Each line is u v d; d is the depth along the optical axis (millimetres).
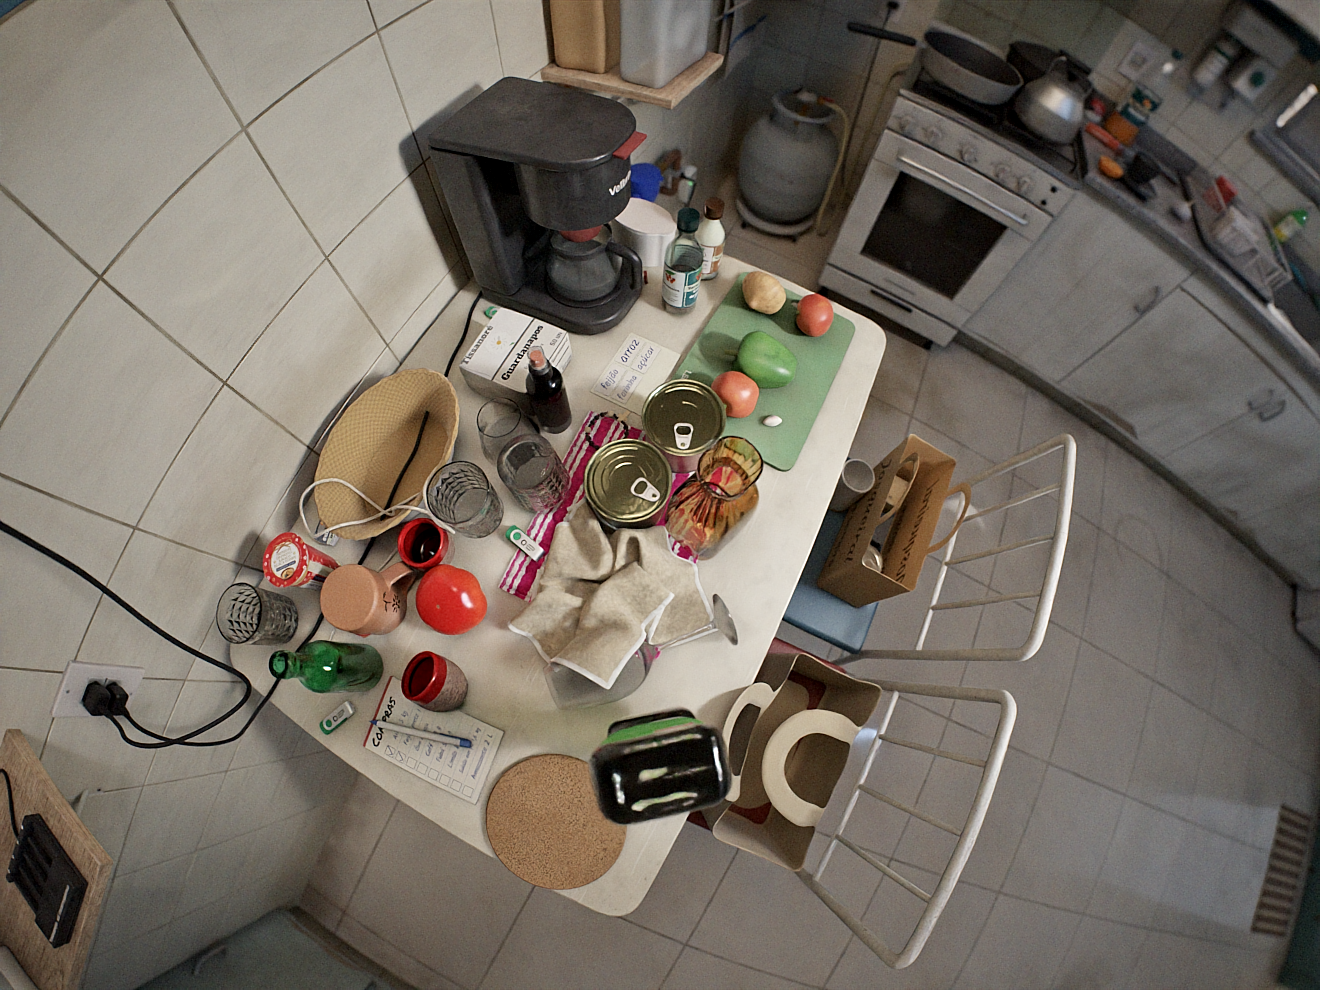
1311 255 843
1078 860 1183
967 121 917
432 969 1051
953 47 930
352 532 584
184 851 588
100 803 406
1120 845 1191
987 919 1136
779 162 1484
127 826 457
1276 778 1229
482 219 594
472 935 1096
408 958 1054
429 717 589
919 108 952
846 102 1488
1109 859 1177
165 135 262
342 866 1124
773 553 681
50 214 205
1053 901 1142
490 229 613
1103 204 948
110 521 372
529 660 625
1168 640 1420
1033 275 1265
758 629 650
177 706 534
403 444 699
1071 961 1065
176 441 427
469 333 768
